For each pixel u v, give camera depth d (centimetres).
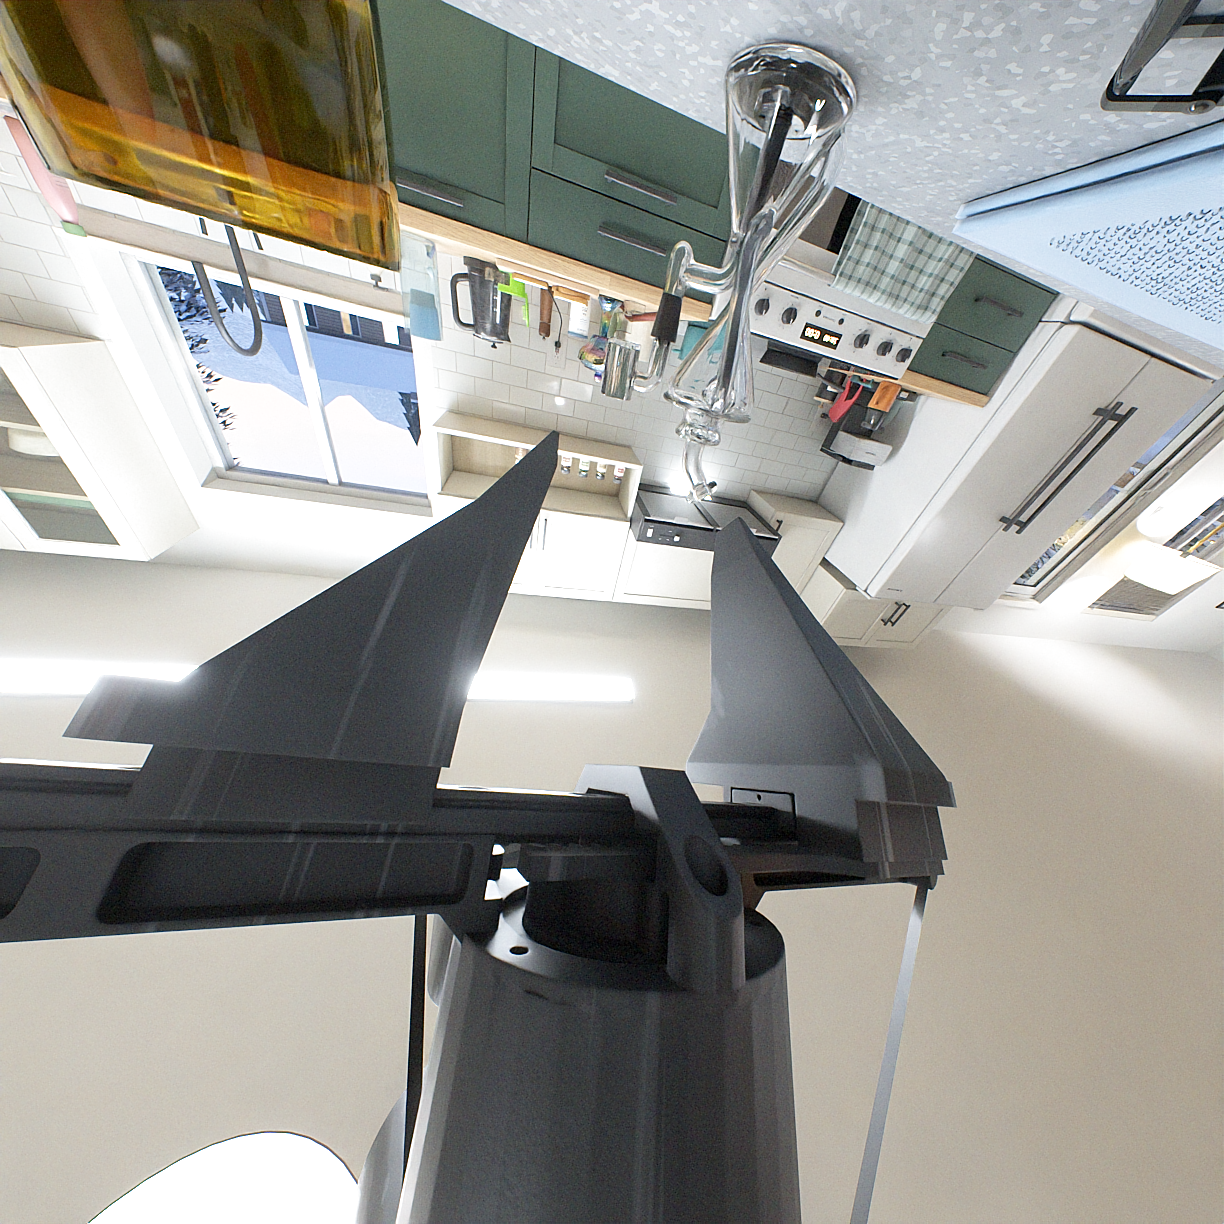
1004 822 184.6
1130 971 142.2
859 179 18.5
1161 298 19.0
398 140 86.6
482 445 182.3
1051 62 10.4
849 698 7.8
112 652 150.8
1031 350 135.3
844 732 7.6
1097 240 16.0
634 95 88.0
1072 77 10.7
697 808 6.2
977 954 134.8
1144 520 293.8
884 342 124.4
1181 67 9.7
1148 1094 114.7
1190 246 14.7
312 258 135.4
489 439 155.5
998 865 165.1
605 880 6.2
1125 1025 127.8
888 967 125.5
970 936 139.1
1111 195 12.9
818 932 129.0
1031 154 13.9
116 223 123.2
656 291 109.0
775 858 6.9
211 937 97.0
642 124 91.0
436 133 86.8
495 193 94.1
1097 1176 99.0
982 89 11.8
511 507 6.4
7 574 168.2
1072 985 133.8
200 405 167.5
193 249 129.3
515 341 159.8
